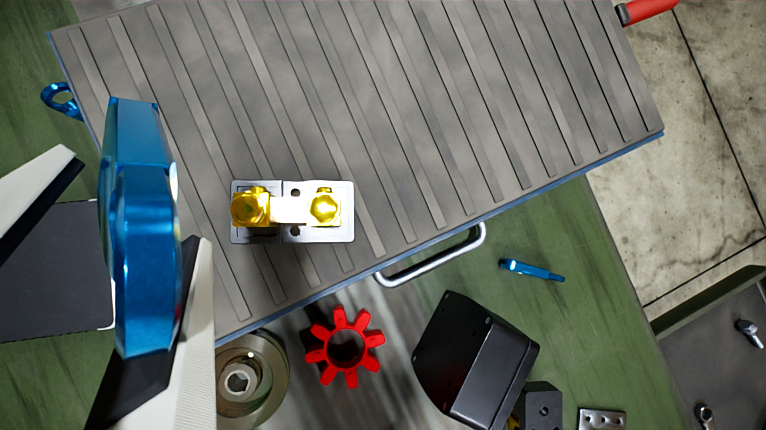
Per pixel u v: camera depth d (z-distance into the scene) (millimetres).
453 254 344
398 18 245
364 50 238
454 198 244
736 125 1124
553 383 390
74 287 280
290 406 344
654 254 1049
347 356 356
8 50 325
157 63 218
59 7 334
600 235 410
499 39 255
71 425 315
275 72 229
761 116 1142
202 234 215
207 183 219
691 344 475
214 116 222
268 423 340
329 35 236
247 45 226
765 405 488
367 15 241
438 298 375
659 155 1072
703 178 1093
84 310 280
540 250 397
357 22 239
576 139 261
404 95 242
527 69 258
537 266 395
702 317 480
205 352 53
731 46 1140
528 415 317
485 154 248
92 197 328
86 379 319
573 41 266
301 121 230
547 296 395
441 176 243
